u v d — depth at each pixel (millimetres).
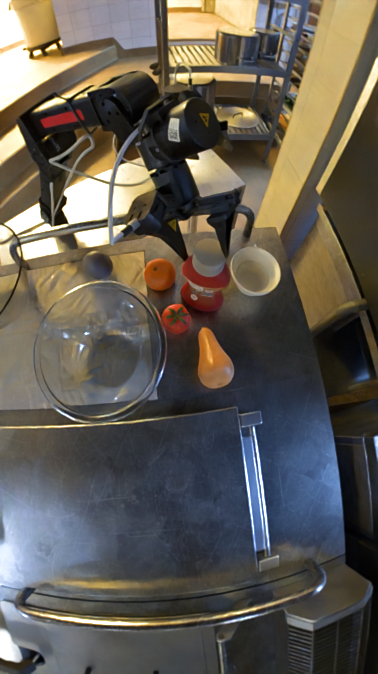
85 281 584
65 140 422
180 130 246
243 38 1071
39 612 260
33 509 384
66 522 378
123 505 392
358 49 427
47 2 1431
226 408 450
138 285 576
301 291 1336
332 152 800
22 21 1509
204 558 353
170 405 486
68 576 337
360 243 734
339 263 967
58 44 1966
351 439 520
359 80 515
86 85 1806
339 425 736
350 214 755
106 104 251
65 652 276
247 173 1944
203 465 415
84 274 591
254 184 1896
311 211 1125
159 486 404
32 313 560
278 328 534
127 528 376
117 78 264
